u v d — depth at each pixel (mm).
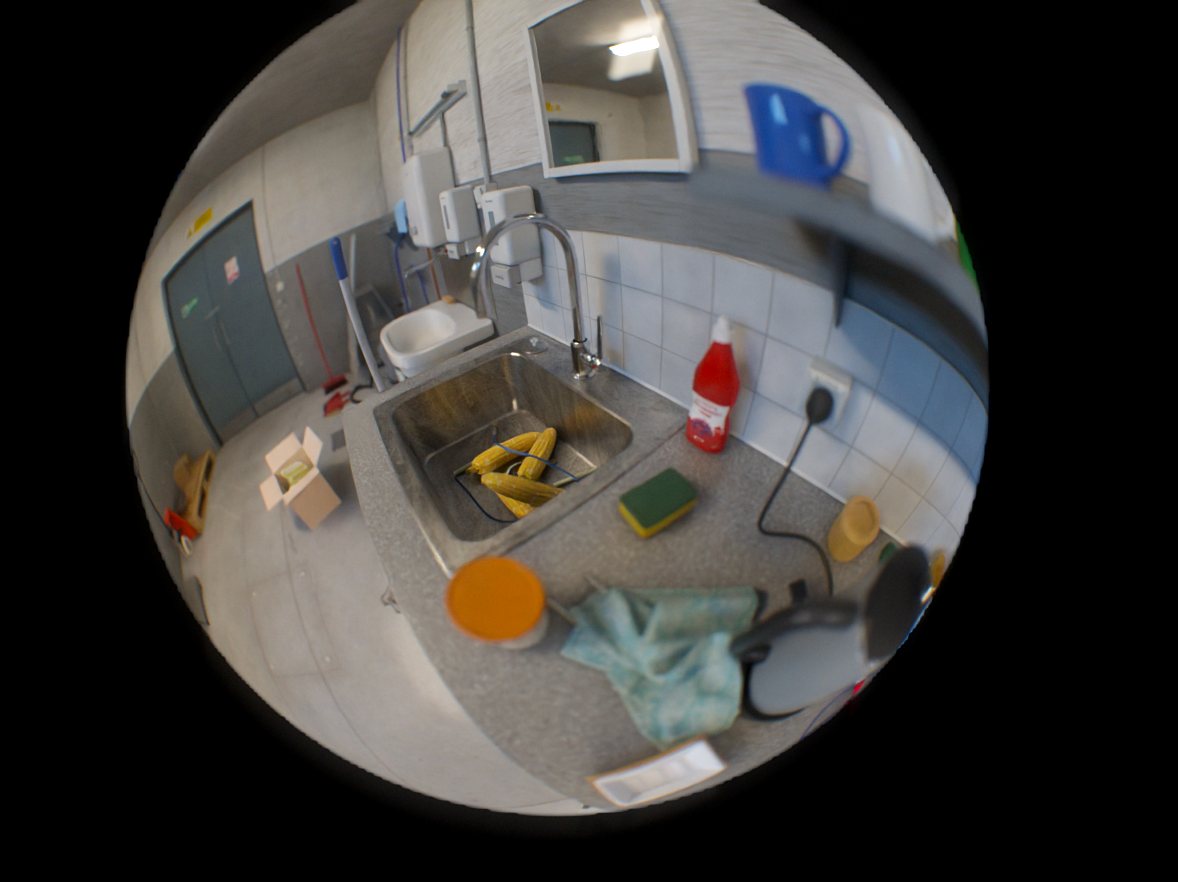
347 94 1367
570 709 214
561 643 295
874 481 291
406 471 552
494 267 795
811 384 331
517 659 278
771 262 361
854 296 267
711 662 216
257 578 980
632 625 274
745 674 193
